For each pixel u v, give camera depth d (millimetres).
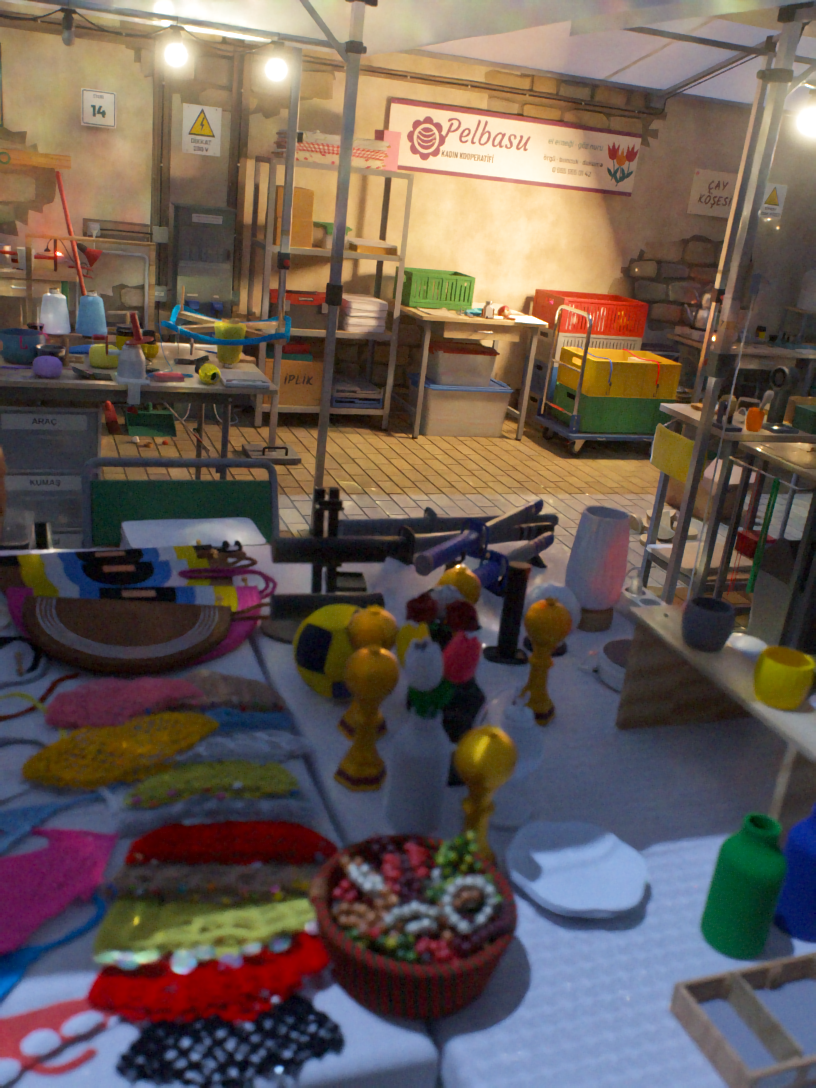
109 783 1249
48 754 1255
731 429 3577
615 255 6753
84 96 5357
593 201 6562
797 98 6473
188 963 956
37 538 2352
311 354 5922
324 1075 895
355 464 5391
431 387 5994
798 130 6864
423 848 1094
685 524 3548
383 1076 917
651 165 6602
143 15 3427
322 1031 931
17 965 956
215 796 1190
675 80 6209
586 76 6179
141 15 3425
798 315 7412
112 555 1877
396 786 1207
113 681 1448
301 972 959
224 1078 873
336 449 5630
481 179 6232
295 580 1906
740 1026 985
